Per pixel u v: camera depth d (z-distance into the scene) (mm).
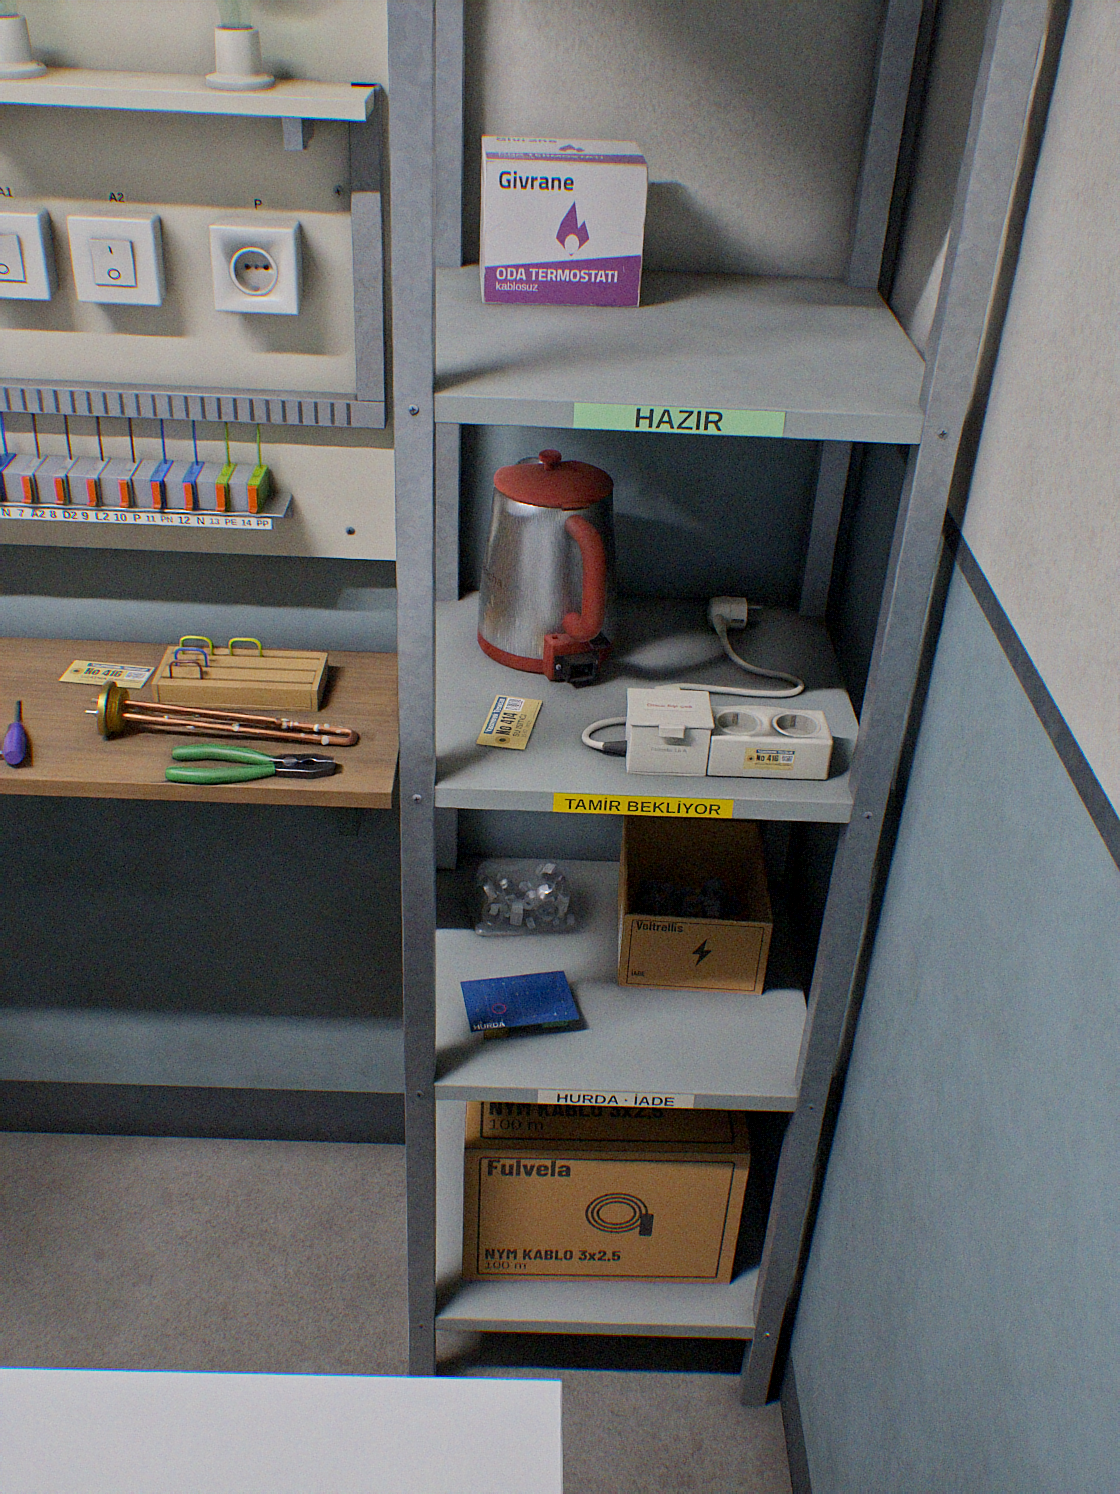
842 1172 1593
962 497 1244
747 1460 1828
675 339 1319
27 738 1572
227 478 1556
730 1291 1848
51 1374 1016
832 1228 1632
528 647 1542
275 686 1631
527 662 1551
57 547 1697
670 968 1708
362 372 1519
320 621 1749
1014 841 1079
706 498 1664
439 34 1374
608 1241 1809
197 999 2074
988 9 1225
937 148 1368
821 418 1179
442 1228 1910
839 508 1632
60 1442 974
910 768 1378
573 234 1358
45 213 1447
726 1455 1832
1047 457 1041
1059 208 1036
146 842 1925
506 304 1388
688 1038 1659
